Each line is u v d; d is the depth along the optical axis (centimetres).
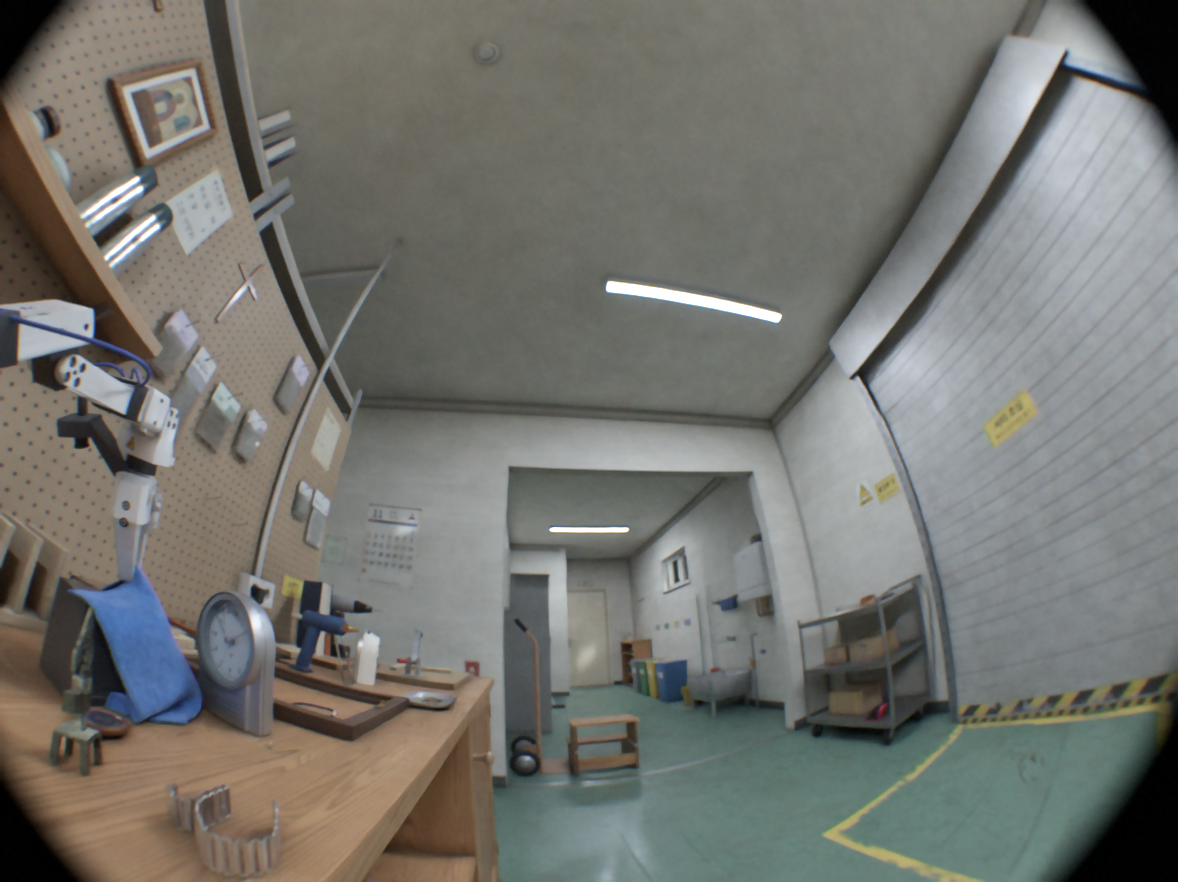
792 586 226.1
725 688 271.0
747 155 124.4
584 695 478.6
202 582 46.0
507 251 174.4
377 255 165.3
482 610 196.3
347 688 38.7
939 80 52.9
